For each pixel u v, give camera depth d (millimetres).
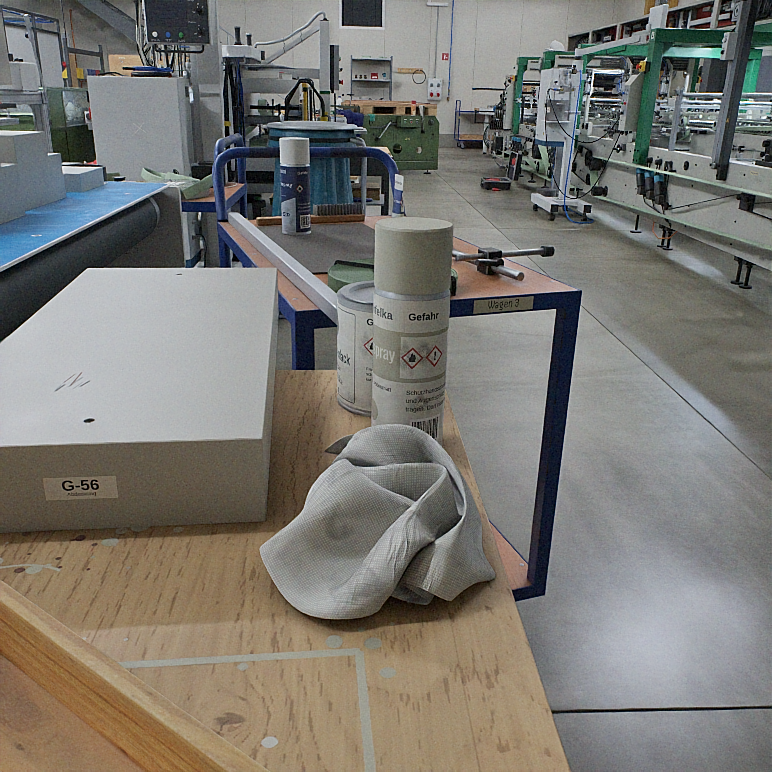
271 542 488
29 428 538
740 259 4748
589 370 3218
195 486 540
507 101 10826
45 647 366
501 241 6038
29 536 532
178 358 685
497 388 2994
